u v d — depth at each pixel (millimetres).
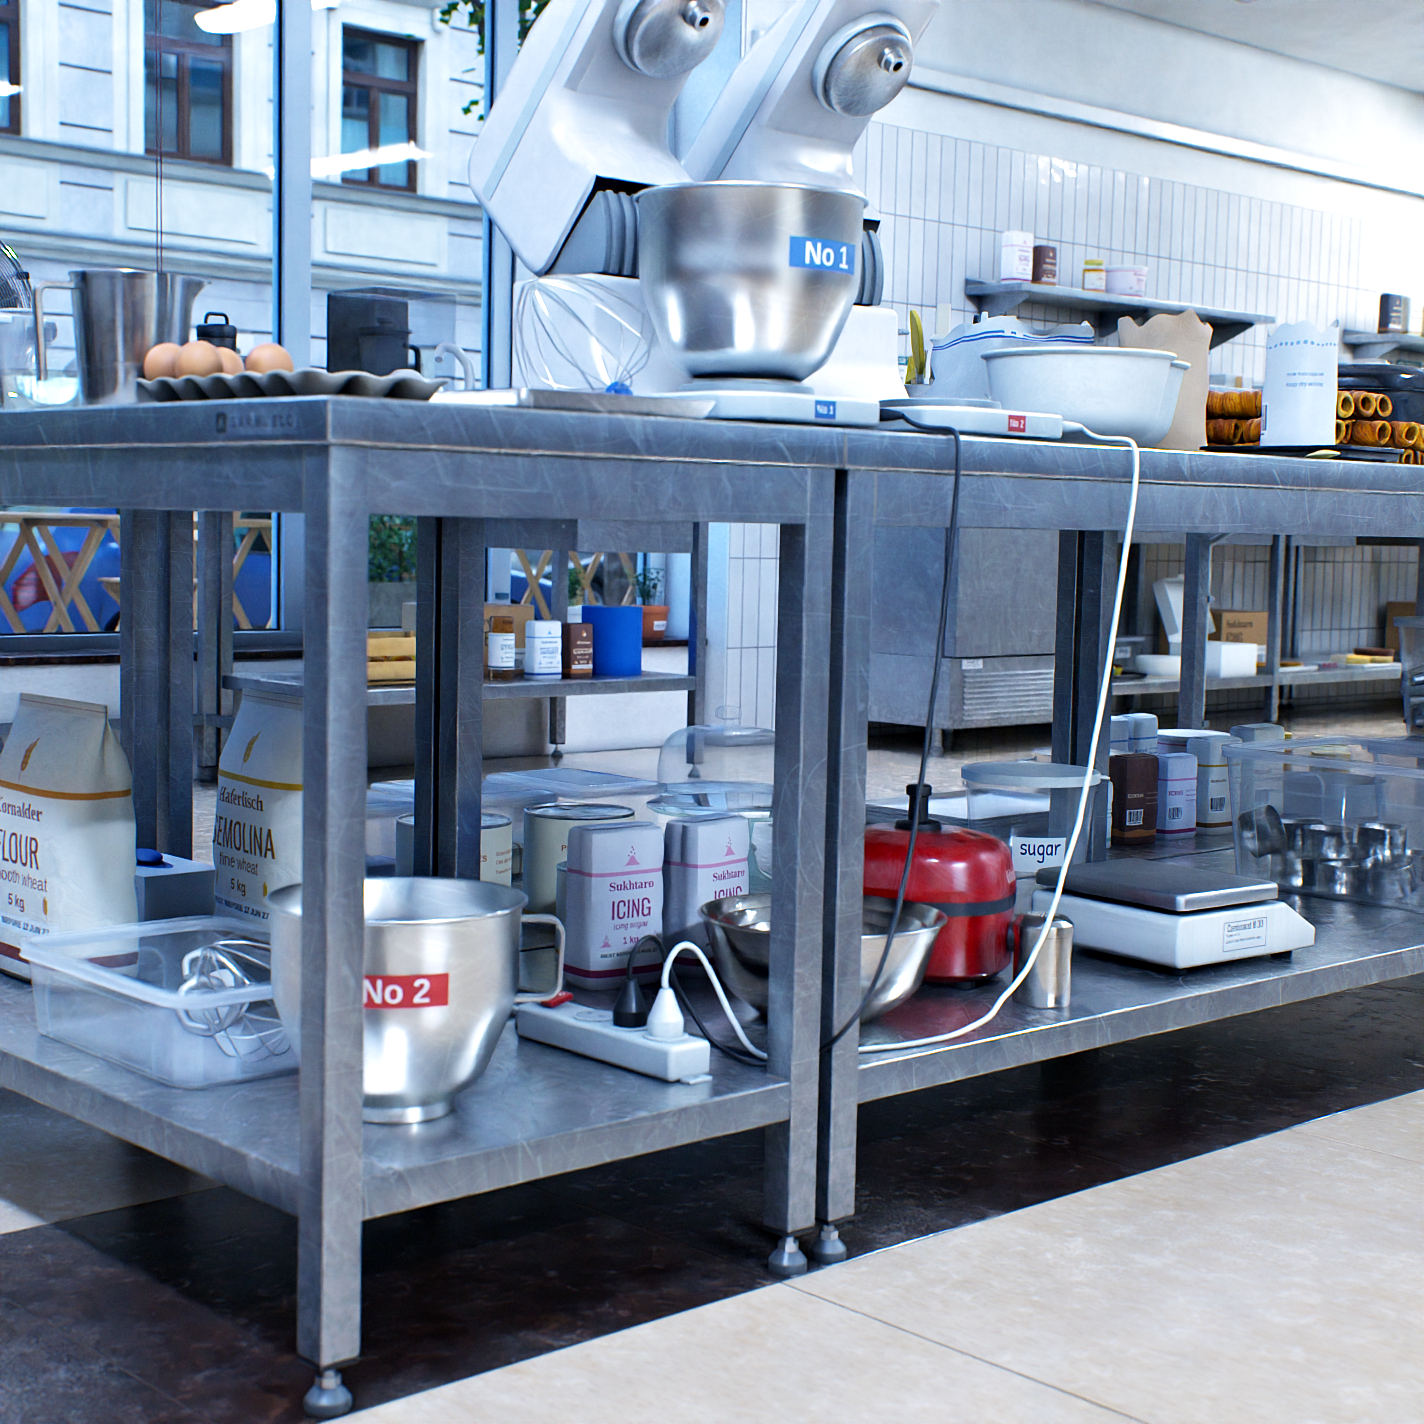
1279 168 9369
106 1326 2056
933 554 7183
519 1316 2100
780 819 2202
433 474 1855
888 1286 2206
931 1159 2649
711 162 2639
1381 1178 2620
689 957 2694
